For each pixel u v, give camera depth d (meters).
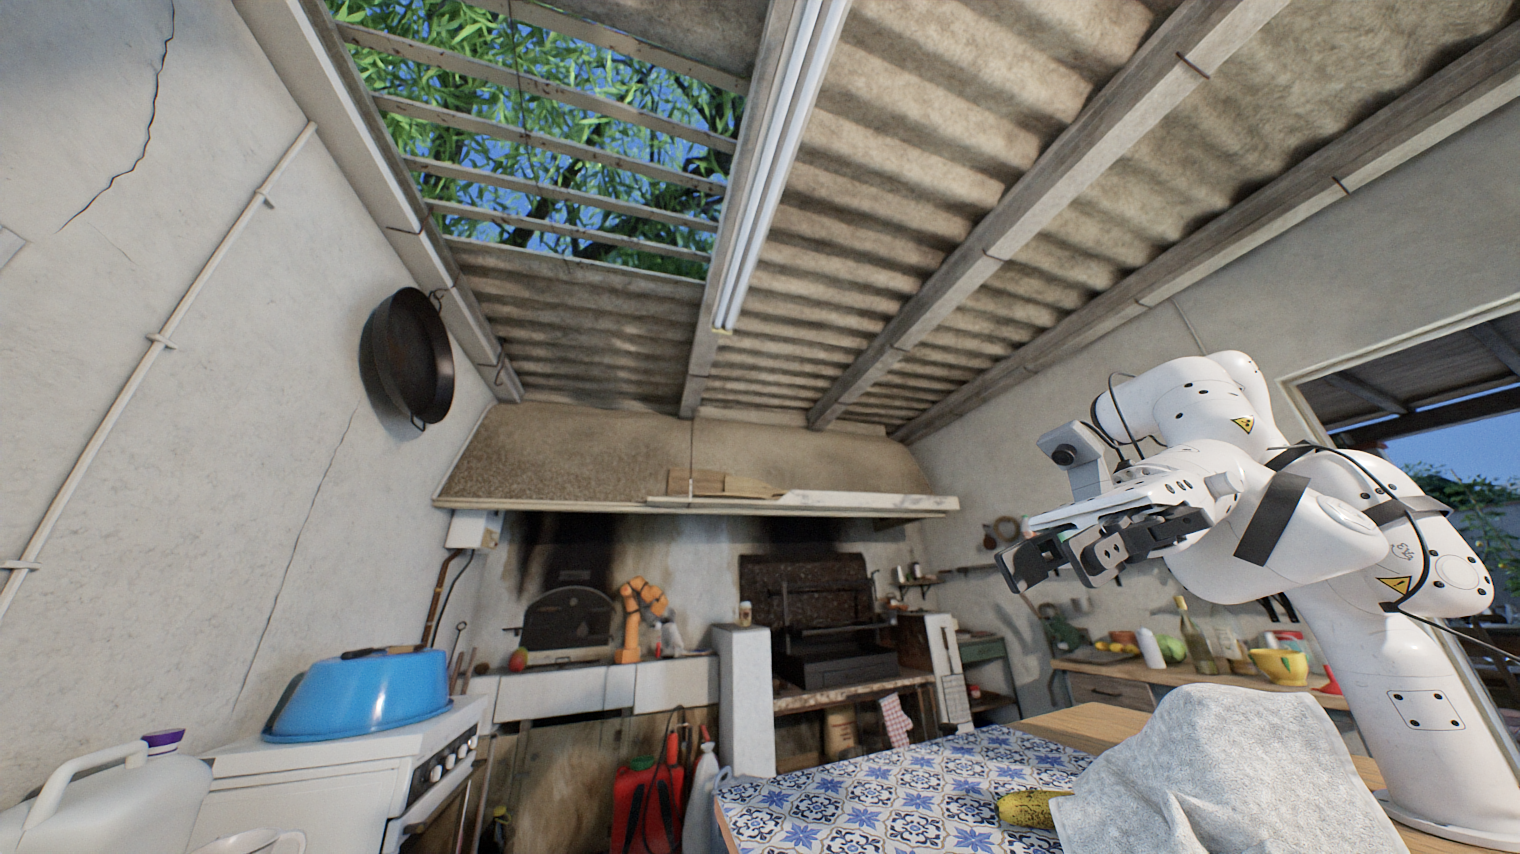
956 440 3.441
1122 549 0.240
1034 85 1.182
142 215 0.657
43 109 0.512
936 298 1.873
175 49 0.664
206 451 0.814
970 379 3.033
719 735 2.272
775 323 2.242
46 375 0.558
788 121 0.950
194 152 0.725
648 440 2.472
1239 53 1.119
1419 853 0.342
